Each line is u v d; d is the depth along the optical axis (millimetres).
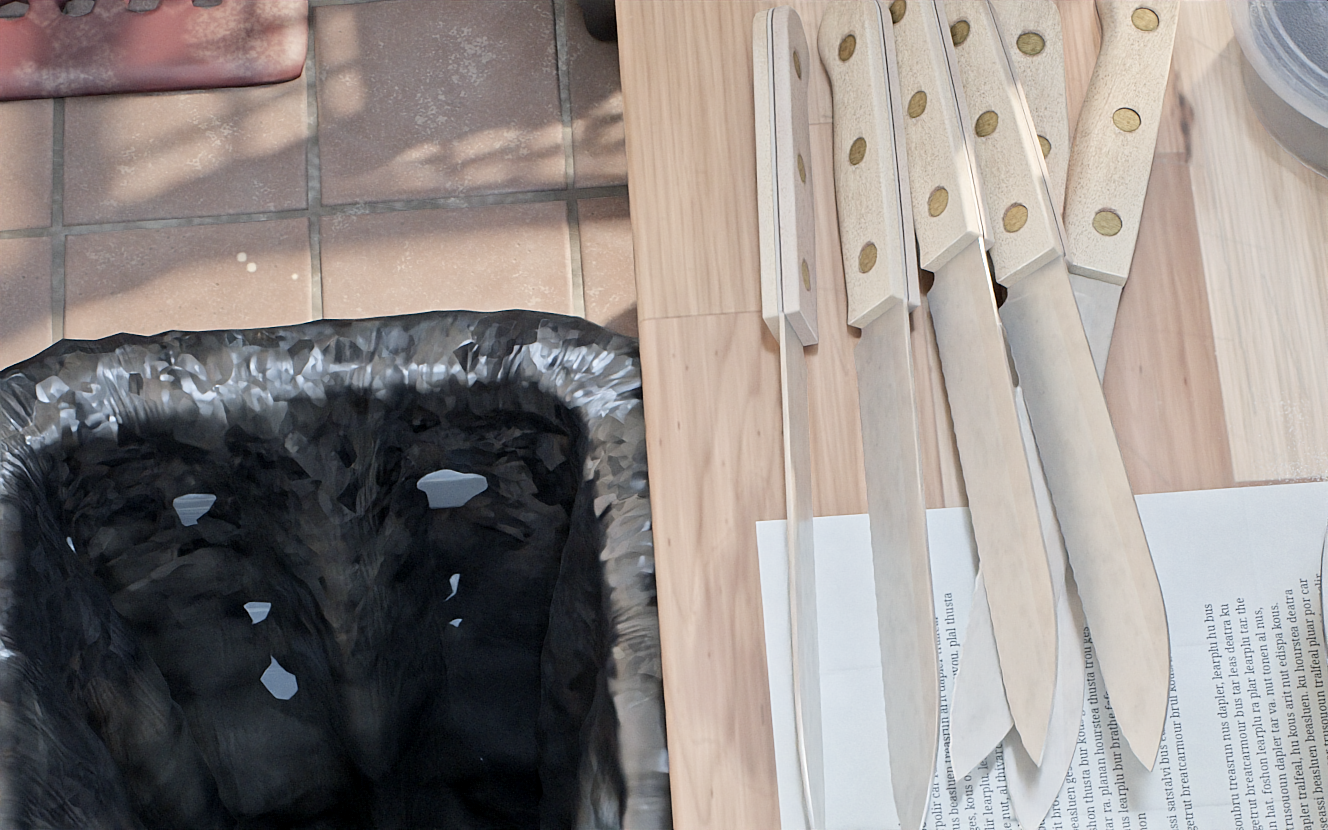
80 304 2155
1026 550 1026
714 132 1132
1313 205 1117
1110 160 1099
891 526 1062
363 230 2173
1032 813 1028
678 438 1087
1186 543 1069
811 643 1048
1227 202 1118
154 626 1328
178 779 1335
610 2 2175
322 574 1266
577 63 2221
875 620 1060
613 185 2185
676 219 1119
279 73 2214
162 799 1337
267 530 1274
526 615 1346
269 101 2213
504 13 2236
